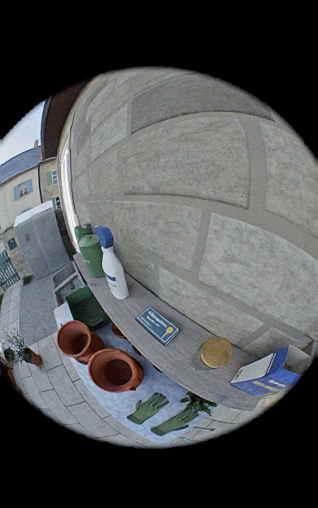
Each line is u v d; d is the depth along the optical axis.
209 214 0.187
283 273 0.112
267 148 0.055
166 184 0.216
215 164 0.132
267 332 0.149
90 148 0.366
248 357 0.181
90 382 0.333
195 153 0.143
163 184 0.221
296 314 0.087
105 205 0.452
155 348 0.265
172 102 0.086
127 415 0.182
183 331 0.304
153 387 0.355
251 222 0.137
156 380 0.392
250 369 0.115
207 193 0.169
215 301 0.247
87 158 0.421
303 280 0.077
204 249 0.225
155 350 0.260
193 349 0.252
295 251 0.087
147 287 0.469
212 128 0.094
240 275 0.181
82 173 0.538
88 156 0.406
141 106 0.123
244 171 0.106
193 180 0.174
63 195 1.588
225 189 0.143
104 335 0.619
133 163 0.247
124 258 0.515
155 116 0.131
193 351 0.247
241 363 0.175
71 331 0.441
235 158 0.104
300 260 0.080
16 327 0.951
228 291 0.212
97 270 0.490
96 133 0.285
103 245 0.318
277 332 0.125
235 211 0.151
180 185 0.196
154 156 0.199
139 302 0.404
